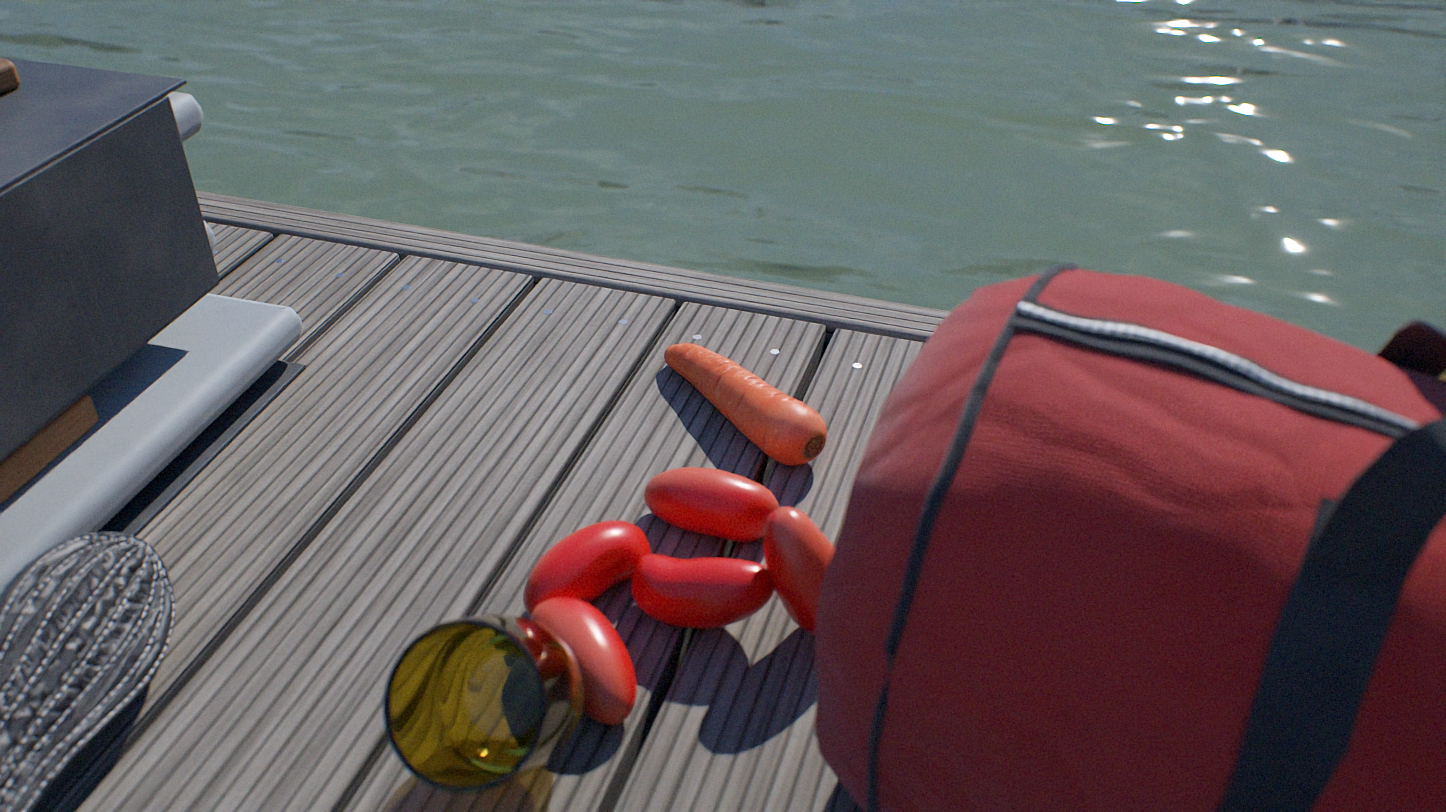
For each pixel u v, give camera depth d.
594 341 0.946
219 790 0.614
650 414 0.868
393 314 0.977
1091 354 0.494
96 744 0.636
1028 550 0.457
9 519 0.710
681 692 0.665
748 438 0.829
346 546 0.759
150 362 0.842
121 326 0.775
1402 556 0.407
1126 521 0.446
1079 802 0.457
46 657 0.611
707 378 0.860
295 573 0.740
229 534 0.767
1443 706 0.396
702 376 0.865
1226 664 0.424
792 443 0.796
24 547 0.694
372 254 1.056
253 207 1.127
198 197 1.144
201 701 0.660
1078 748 0.450
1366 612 0.410
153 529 0.771
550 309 0.984
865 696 0.506
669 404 0.878
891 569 0.481
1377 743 0.403
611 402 0.893
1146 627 0.435
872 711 0.505
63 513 0.718
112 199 0.750
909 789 0.513
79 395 0.752
